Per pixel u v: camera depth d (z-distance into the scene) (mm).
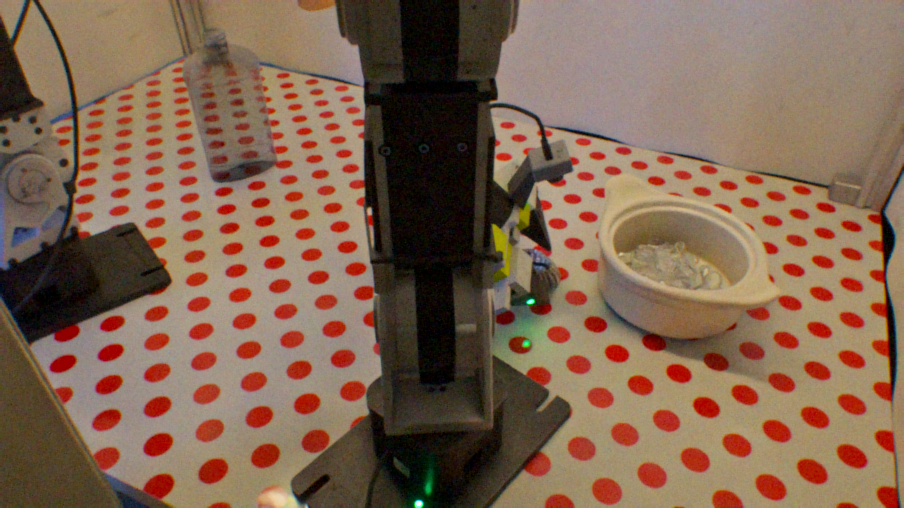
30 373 301
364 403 586
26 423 306
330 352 633
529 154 616
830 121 819
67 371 613
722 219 699
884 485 526
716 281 705
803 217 809
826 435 562
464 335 425
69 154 917
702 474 533
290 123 990
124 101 1045
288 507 509
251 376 610
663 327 635
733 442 556
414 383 494
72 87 621
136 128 976
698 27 819
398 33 282
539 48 919
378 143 359
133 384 602
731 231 688
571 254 751
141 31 1088
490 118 379
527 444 542
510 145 942
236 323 663
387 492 507
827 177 859
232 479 527
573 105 957
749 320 670
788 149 860
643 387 602
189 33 1142
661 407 584
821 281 717
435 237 410
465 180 382
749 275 632
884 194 803
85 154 917
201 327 658
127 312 674
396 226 402
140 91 1073
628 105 916
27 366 298
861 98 788
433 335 430
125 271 708
